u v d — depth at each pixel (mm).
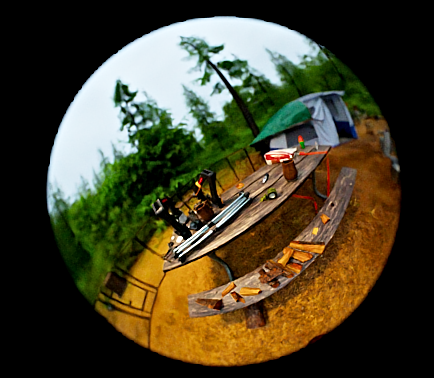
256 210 638
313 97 1152
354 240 285
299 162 806
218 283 820
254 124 5557
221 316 414
